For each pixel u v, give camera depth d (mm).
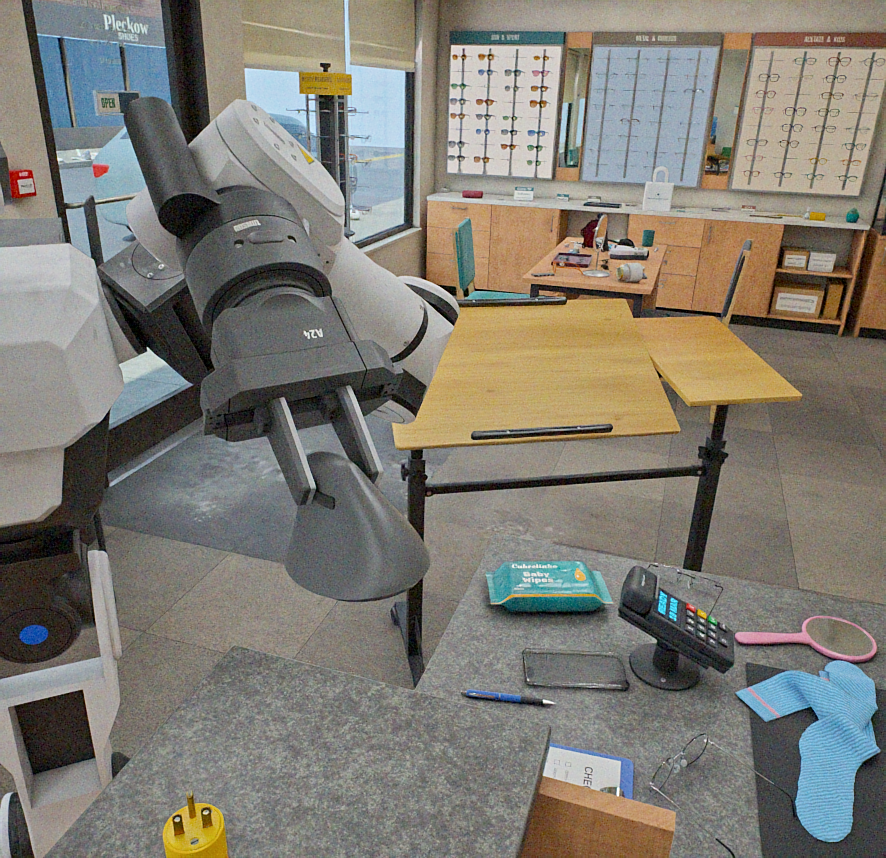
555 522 3133
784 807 995
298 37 4304
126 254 819
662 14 5718
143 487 3315
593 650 1274
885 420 4259
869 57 5374
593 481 2130
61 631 937
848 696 1131
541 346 1980
